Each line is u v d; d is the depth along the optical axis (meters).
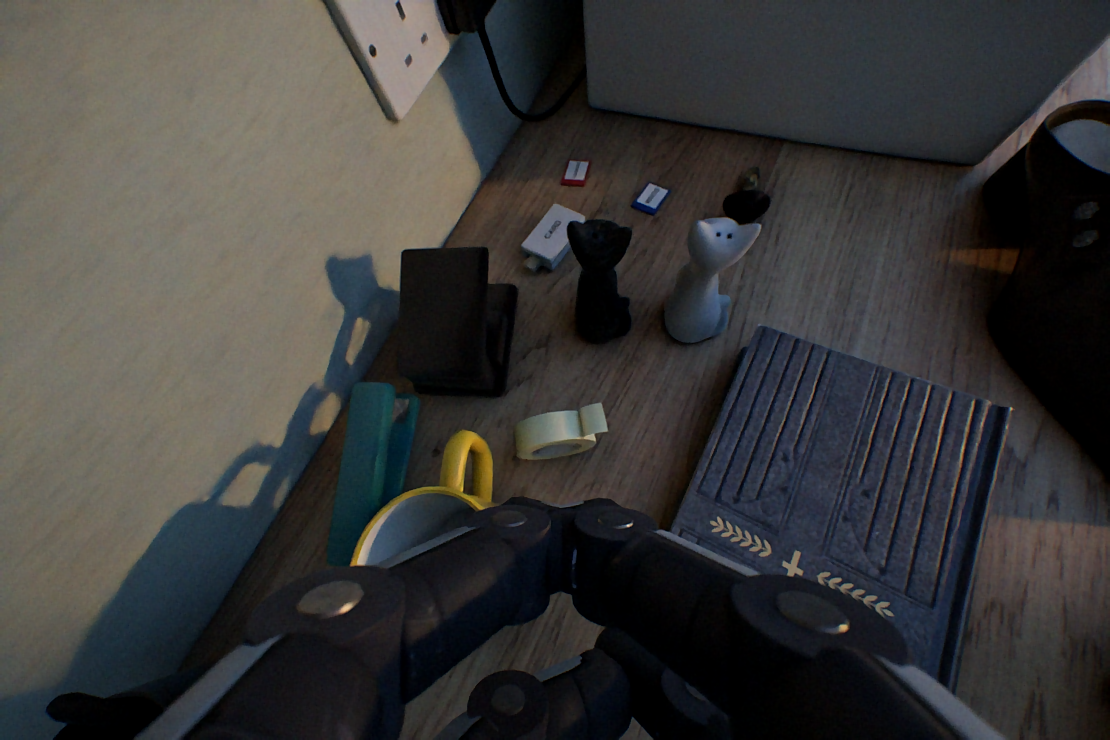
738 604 0.052
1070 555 0.242
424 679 0.054
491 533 0.072
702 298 0.281
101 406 0.206
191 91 0.195
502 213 0.403
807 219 0.347
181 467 0.250
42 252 0.173
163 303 0.213
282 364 0.287
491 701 0.081
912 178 0.344
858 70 0.312
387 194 0.318
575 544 0.076
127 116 0.180
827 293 0.321
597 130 0.423
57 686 0.238
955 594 0.214
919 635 0.208
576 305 0.314
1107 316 0.241
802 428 0.251
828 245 0.335
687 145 0.396
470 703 0.081
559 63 0.469
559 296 0.359
